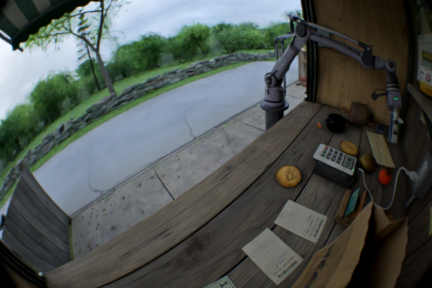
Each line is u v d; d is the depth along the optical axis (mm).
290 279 208
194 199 453
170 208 433
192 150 2137
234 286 223
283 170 467
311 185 404
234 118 2720
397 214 184
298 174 440
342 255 107
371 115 524
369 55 282
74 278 173
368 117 598
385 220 83
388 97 268
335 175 370
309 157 502
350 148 459
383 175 287
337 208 312
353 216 245
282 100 787
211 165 1823
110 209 1406
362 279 76
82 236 1042
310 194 380
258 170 507
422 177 117
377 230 93
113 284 209
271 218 355
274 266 245
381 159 361
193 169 1816
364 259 113
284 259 253
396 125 240
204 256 298
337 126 547
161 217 408
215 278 247
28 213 468
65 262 598
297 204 366
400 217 169
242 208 400
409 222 124
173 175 1780
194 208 425
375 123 552
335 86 708
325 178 405
